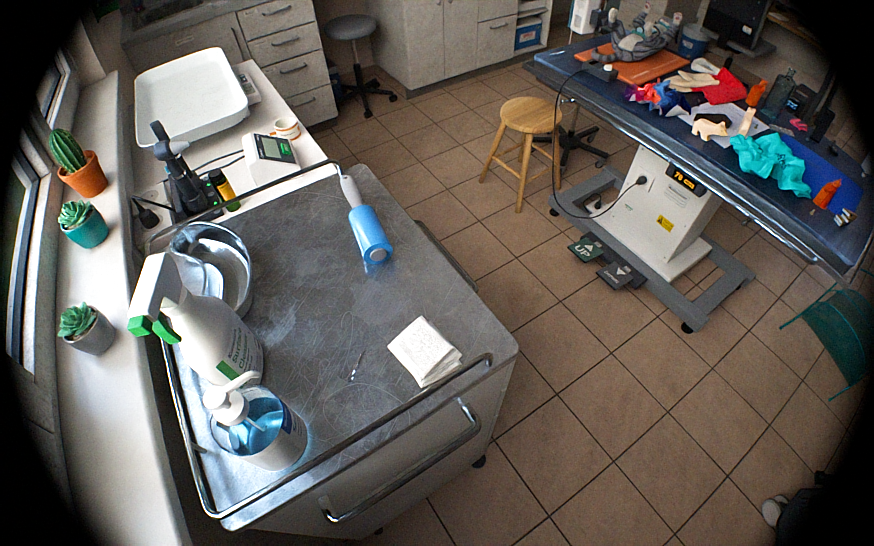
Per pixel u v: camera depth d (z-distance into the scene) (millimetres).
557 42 3327
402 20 2272
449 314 604
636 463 1278
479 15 2492
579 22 1735
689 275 1754
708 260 1805
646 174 1511
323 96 2302
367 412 515
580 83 1369
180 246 677
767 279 1727
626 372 1482
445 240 1919
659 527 1150
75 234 585
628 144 2374
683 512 1171
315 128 2492
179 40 1667
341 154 2368
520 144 2116
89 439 426
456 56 2625
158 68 1156
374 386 536
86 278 584
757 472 1223
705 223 1580
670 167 1178
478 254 1860
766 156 1072
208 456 479
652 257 1665
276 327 597
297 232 718
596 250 1684
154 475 405
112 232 647
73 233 582
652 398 1415
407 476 562
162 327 363
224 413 364
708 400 1397
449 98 2739
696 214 1404
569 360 1521
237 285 646
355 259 675
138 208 729
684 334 1571
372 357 563
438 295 626
